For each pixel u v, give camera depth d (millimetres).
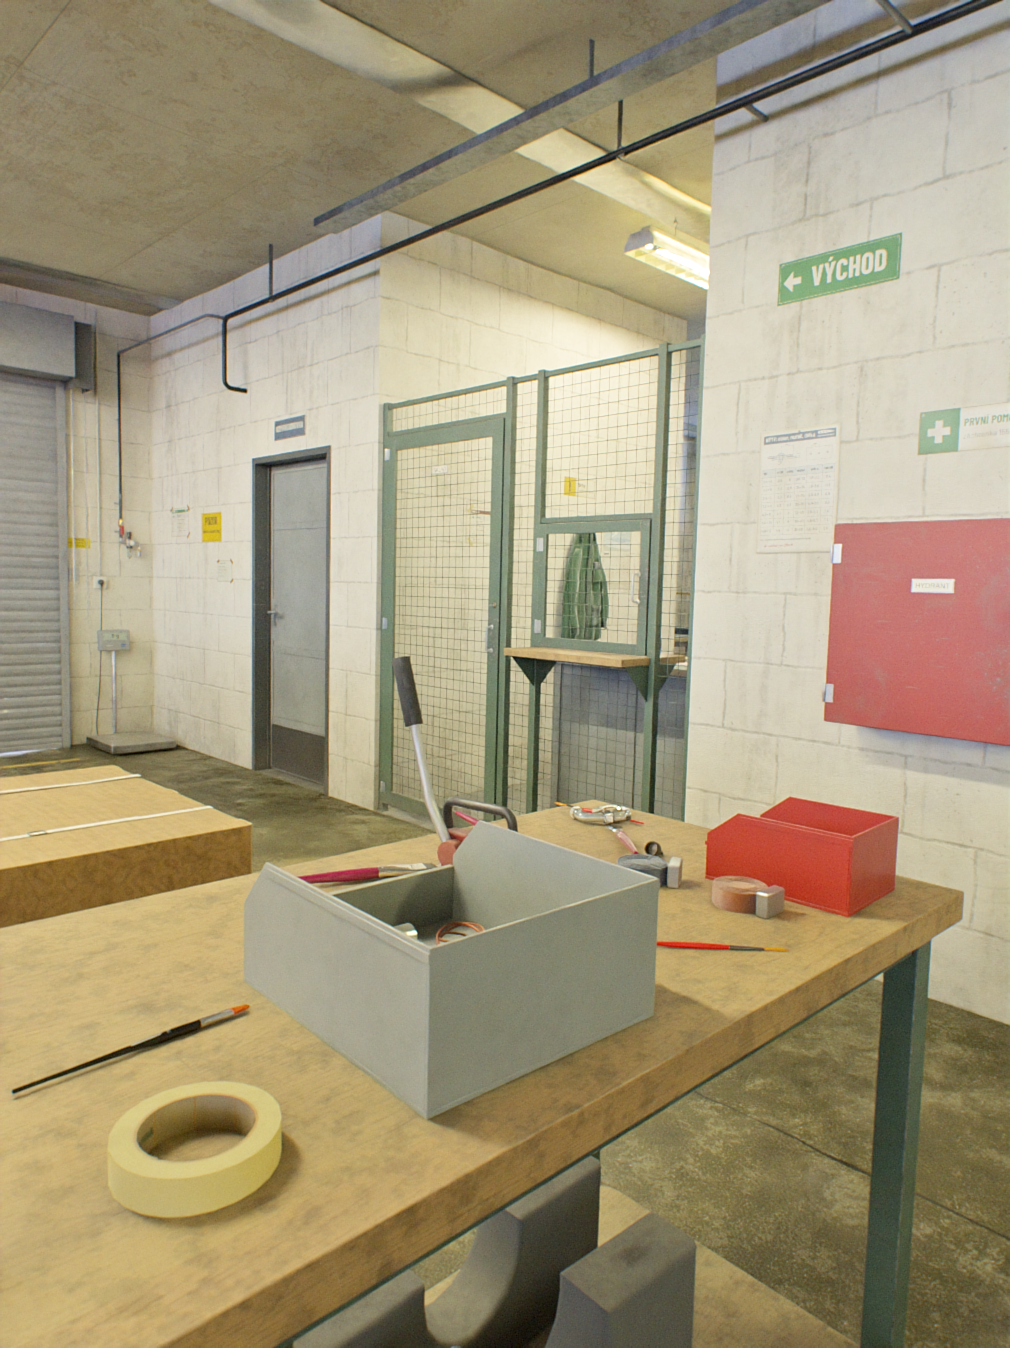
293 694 5769
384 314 4786
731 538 3291
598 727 4212
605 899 780
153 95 3654
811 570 3072
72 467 6402
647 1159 2003
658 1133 2099
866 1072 2391
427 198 4591
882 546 2692
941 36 2701
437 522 5144
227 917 1055
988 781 2693
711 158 4102
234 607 6064
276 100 3669
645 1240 1235
